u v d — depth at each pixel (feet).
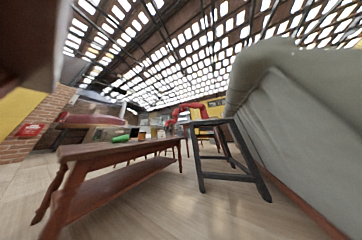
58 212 0.768
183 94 13.515
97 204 1.058
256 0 5.408
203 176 1.754
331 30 6.087
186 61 9.127
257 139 1.534
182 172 2.534
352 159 0.429
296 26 6.015
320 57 0.503
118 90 10.133
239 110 1.958
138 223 1.135
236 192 1.624
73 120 8.150
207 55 8.352
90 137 5.523
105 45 7.721
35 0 0.272
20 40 0.379
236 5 5.678
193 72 10.035
